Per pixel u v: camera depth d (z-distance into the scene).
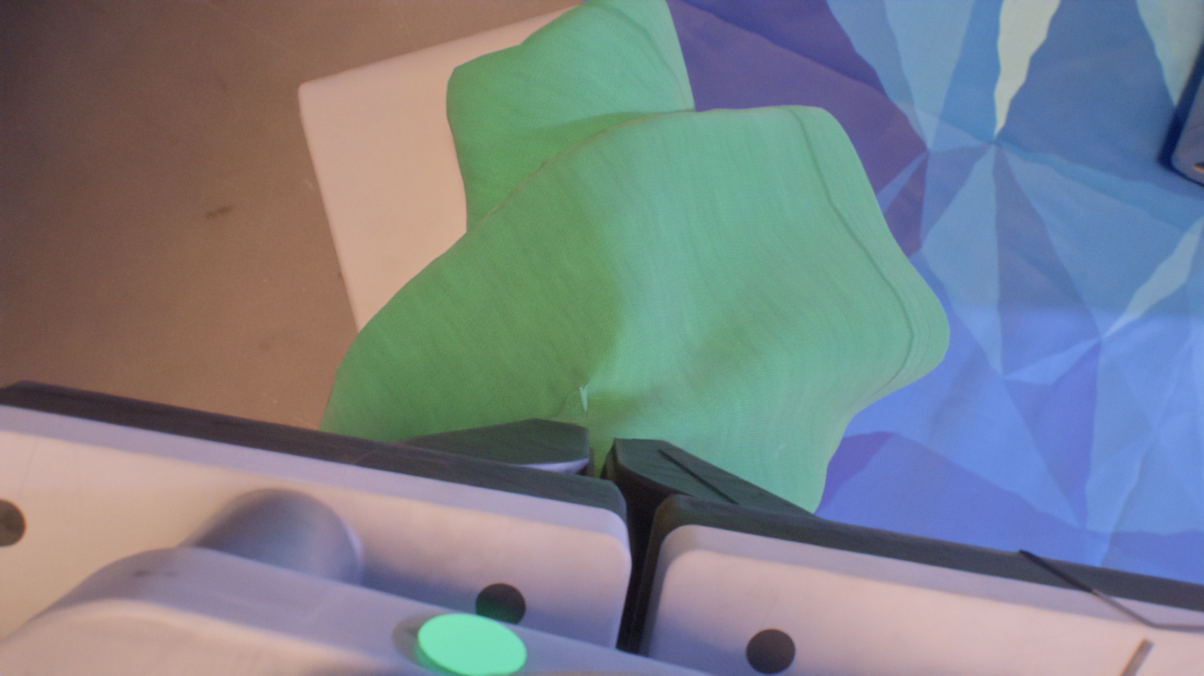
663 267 0.144
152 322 0.273
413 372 0.160
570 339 0.135
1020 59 0.280
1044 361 0.273
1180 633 0.050
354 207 0.173
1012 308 0.274
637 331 0.132
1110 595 0.055
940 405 0.273
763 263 0.164
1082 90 0.278
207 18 0.279
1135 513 0.270
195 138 0.277
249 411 0.272
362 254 0.172
